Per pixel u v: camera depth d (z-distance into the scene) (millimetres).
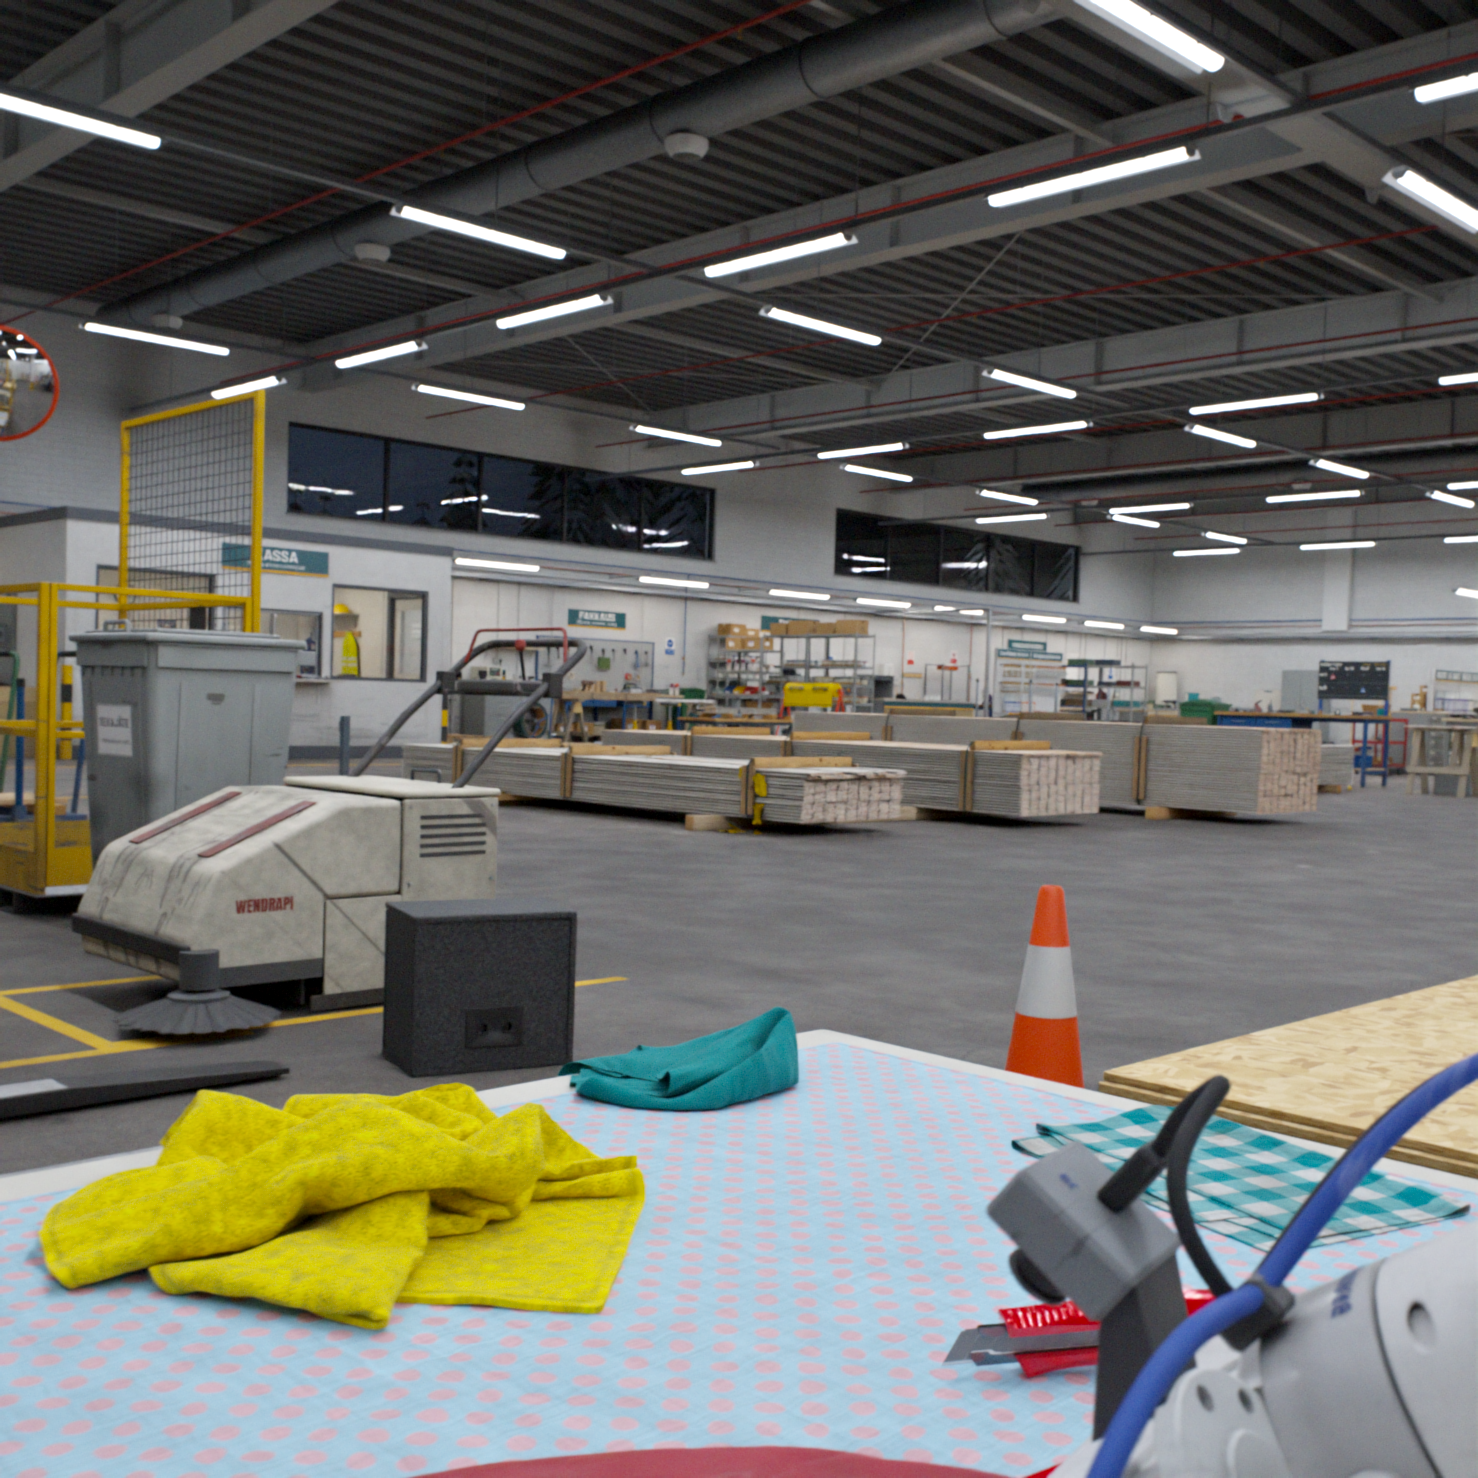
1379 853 9744
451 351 19056
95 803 4893
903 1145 1152
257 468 5848
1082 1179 382
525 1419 699
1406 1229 996
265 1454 659
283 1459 654
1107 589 35493
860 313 18787
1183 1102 369
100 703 4828
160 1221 882
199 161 14019
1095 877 7839
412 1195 890
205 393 18464
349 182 10851
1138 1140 1169
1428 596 32302
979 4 9443
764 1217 982
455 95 12281
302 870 3948
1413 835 11352
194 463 20521
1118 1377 363
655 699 23174
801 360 21656
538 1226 936
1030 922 6118
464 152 13727
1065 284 17391
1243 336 18393
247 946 3855
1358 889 7656
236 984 3839
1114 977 4914
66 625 16040
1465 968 5306
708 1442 683
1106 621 35534
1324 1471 315
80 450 19496
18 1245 894
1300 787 12218
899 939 5572
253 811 4168
